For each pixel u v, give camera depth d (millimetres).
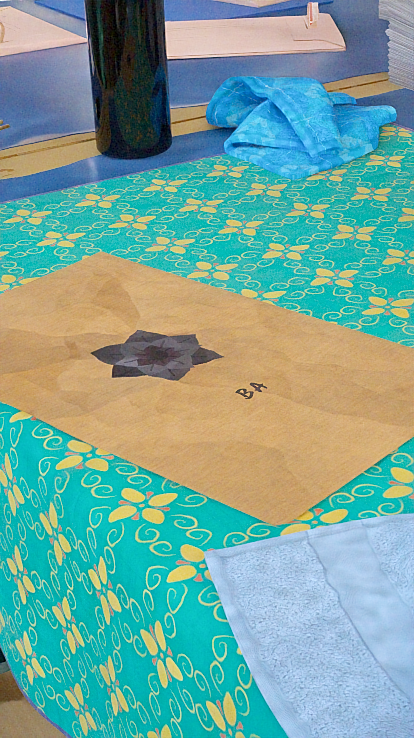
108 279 978
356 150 1216
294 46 1623
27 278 990
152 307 927
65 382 827
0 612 904
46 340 885
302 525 672
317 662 566
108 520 686
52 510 746
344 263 988
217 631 598
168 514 686
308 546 648
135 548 661
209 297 938
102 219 1100
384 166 1194
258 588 618
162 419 778
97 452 749
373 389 800
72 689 816
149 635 658
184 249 1029
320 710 538
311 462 726
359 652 573
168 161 1240
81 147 1298
